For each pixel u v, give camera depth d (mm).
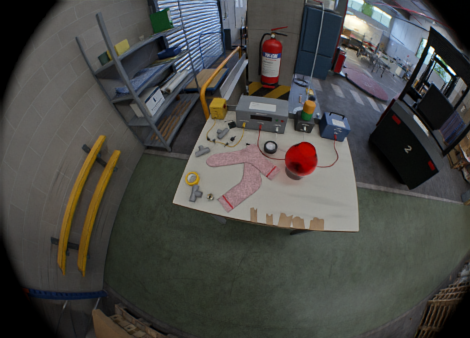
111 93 1014
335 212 516
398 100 982
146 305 865
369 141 1752
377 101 2478
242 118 671
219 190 578
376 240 1133
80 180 736
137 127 1583
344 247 1160
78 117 695
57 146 516
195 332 772
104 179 1040
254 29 763
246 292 1025
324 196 552
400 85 3781
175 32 1492
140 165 1690
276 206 542
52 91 302
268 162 628
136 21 794
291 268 1119
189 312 895
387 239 1108
